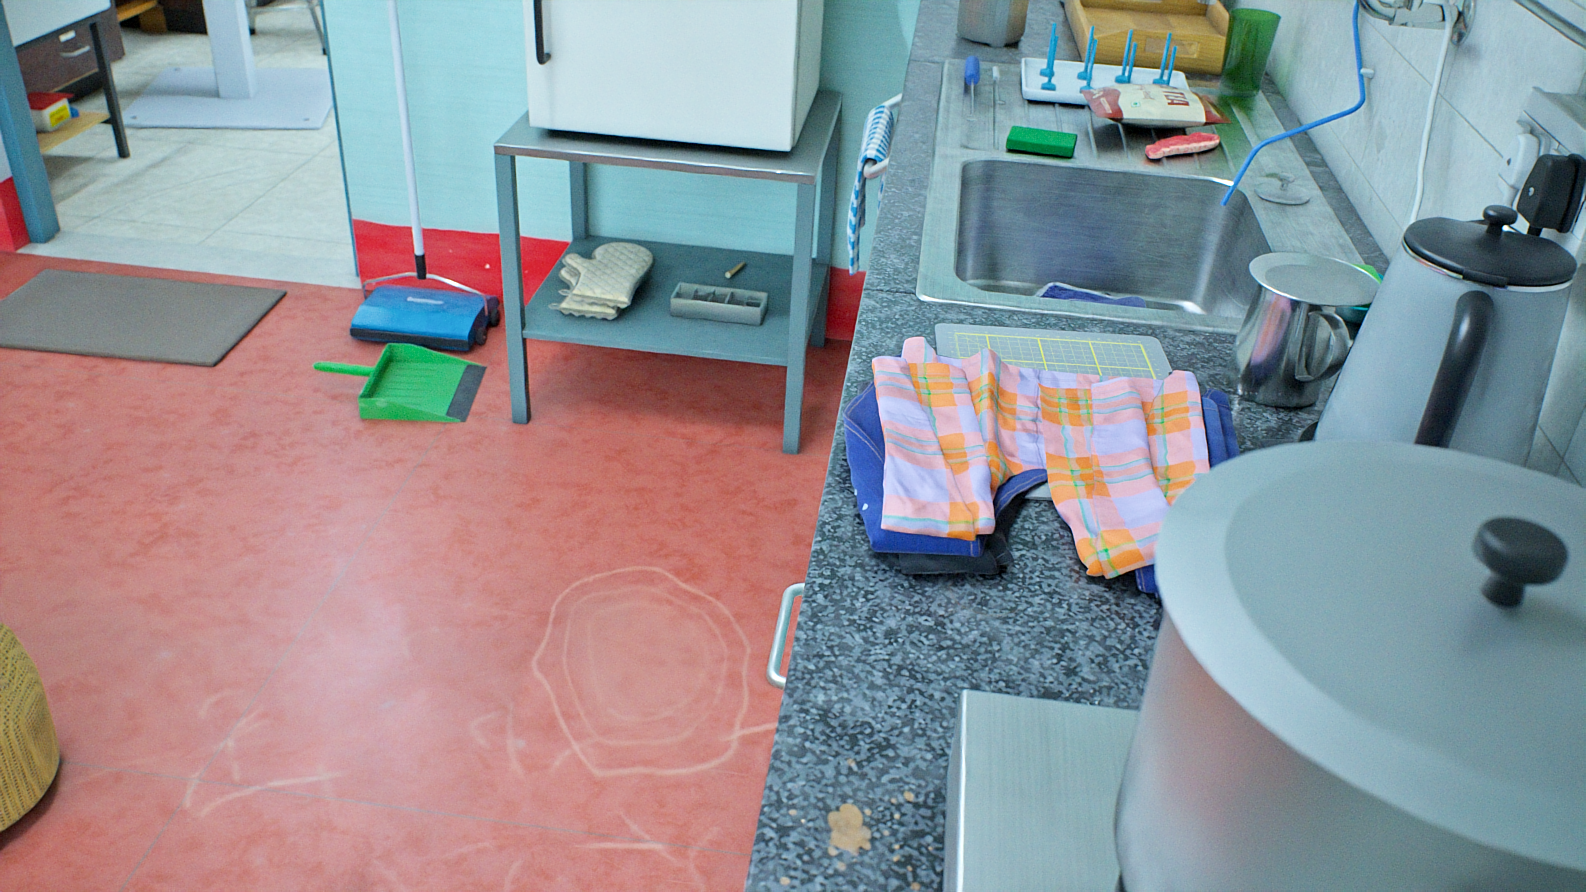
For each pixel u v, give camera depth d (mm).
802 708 829
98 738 1933
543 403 2823
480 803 1868
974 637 897
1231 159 1791
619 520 2473
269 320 3076
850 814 757
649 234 3077
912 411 1090
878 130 2020
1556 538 466
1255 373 1192
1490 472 563
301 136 4138
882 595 931
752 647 2186
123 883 1719
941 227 1513
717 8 2304
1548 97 1077
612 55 2370
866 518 989
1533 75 1196
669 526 2465
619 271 2775
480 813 1853
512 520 2454
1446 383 900
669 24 2328
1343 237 1551
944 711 834
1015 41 2230
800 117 2495
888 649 882
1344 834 429
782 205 2999
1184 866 498
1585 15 1111
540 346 3042
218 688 2035
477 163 3037
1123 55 2133
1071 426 1122
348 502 2473
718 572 2354
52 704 1986
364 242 3179
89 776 1870
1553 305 939
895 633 896
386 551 2352
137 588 2227
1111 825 644
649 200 3032
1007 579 955
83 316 3030
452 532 2411
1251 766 453
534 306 2733
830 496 1034
